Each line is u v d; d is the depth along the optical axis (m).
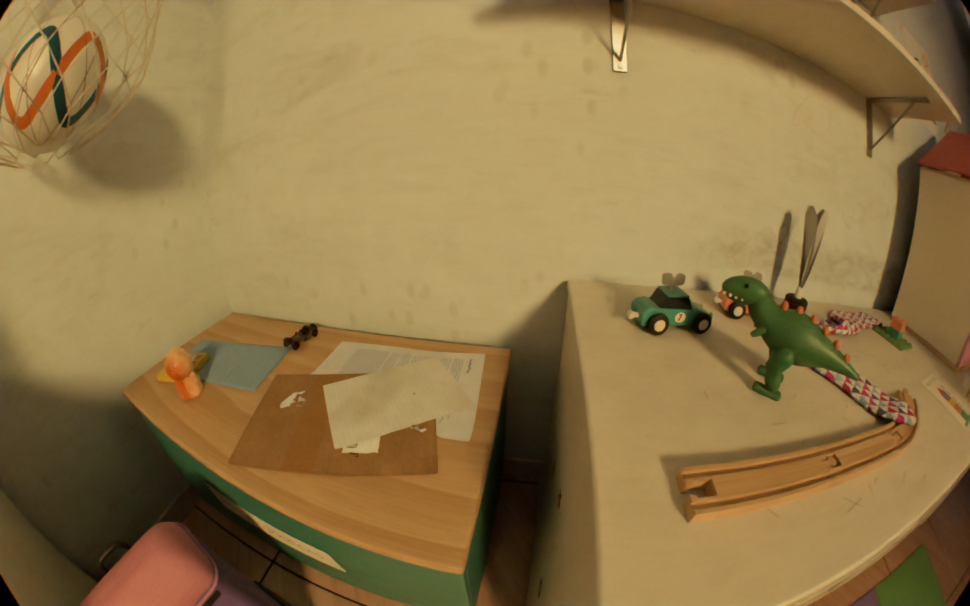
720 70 0.348
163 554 0.149
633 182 0.466
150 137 0.392
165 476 0.447
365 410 0.423
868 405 0.159
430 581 0.292
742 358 0.294
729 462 0.161
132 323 0.420
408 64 0.444
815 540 0.085
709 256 0.484
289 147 0.536
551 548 0.316
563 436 0.403
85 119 0.137
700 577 0.101
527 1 0.368
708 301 0.446
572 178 0.484
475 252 0.564
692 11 0.301
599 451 0.204
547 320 0.593
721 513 0.130
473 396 0.467
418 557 0.234
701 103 0.384
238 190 0.597
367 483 0.313
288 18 0.412
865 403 0.164
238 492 0.325
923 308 0.219
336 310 0.674
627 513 0.154
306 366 0.519
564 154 0.470
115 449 0.316
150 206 0.445
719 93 0.367
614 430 0.222
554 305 0.578
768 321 0.226
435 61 0.437
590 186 0.483
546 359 0.627
